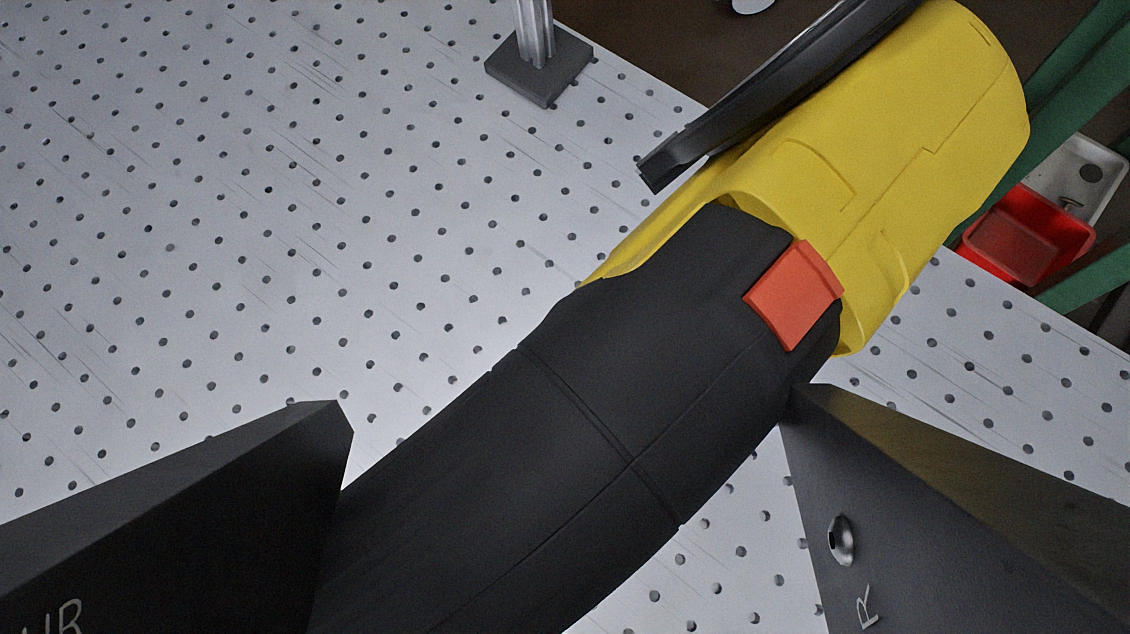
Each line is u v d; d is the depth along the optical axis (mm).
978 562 53
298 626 94
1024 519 53
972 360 420
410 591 94
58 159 518
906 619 67
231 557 78
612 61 512
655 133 493
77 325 471
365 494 105
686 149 146
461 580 92
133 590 62
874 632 75
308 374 447
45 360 464
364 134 511
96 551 57
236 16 552
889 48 123
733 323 99
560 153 489
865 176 112
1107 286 737
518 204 478
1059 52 918
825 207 108
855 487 79
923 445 73
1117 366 413
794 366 103
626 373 96
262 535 85
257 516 84
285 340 456
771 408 104
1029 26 1330
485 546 92
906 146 117
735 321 98
